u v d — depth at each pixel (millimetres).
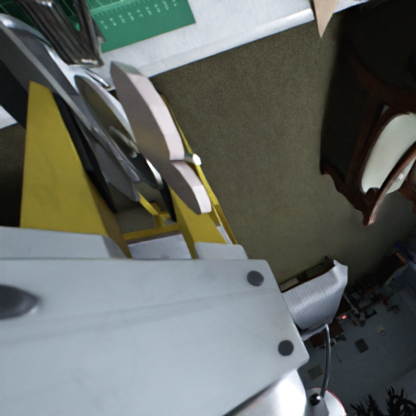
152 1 143
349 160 1059
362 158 750
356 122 887
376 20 620
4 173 530
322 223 1455
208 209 51
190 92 564
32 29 127
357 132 934
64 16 124
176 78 529
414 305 3674
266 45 555
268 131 748
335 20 577
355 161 788
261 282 50
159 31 155
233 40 178
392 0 598
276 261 1615
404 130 705
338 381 3614
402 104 540
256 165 840
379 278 3555
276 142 797
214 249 57
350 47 614
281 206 1113
